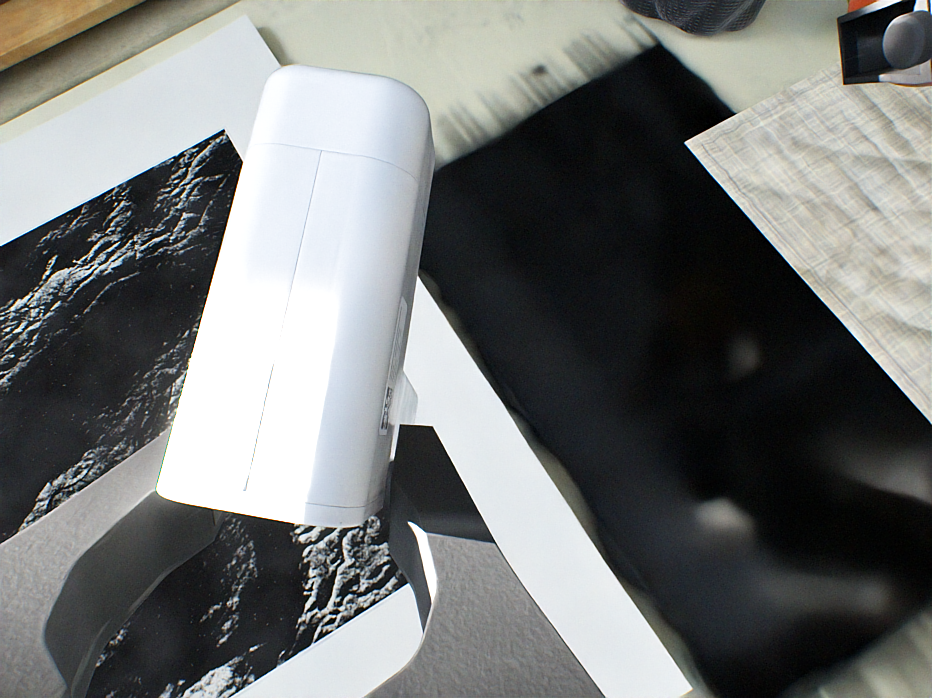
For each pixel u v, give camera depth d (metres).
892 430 0.337
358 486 0.119
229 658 0.325
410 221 0.131
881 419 0.339
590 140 0.417
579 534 0.325
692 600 0.317
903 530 0.319
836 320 0.361
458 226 0.403
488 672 0.100
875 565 0.315
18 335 0.402
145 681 0.324
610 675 0.303
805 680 0.301
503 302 0.382
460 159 0.422
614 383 0.359
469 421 0.354
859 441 0.336
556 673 0.100
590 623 0.312
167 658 0.327
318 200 0.123
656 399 0.354
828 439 0.338
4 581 0.109
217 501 0.113
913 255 0.369
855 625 0.307
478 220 0.403
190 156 0.441
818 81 0.417
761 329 0.362
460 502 0.134
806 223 0.382
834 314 0.362
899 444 0.334
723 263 0.378
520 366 0.367
